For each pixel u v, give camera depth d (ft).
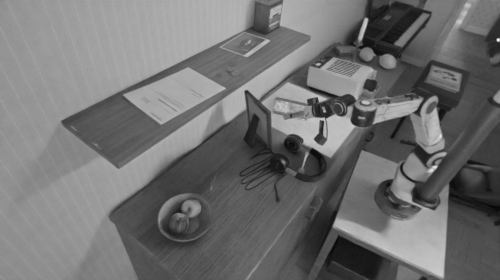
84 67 2.140
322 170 3.429
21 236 2.357
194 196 3.023
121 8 2.161
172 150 3.447
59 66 1.996
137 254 3.188
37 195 2.305
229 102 3.986
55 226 2.583
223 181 3.352
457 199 6.232
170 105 2.372
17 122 1.944
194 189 3.249
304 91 4.753
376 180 4.253
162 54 2.670
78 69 2.111
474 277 5.356
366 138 5.919
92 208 2.841
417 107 2.581
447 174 2.944
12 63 1.770
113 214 2.972
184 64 2.852
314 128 4.109
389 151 7.610
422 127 2.838
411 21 7.253
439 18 9.898
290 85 4.861
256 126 3.596
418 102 2.547
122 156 1.956
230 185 3.317
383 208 3.834
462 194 6.222
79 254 2.986
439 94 6.668
